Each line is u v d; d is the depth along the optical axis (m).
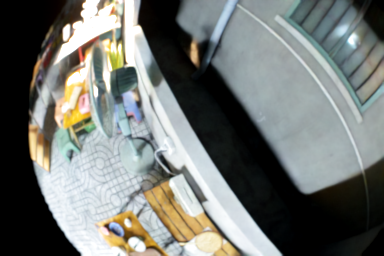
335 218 1.052
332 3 0.545
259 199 1.594
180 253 1.017
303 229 1.515
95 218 0.813
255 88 1.513
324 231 1.194
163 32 2.412
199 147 0.878
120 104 0.659
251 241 0.681
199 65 2.112
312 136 1.177
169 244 1.041
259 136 1.700
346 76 0.767
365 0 0.226
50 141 0.793
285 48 1.098
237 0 1.157
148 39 2.208
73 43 0.808
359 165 0.811
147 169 1.336
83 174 0.996
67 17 1.112
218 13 1.469
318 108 1.059
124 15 1.512
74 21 1.792
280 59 1.178
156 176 1.365
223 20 1.355
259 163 1.821
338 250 0.705
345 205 0.943
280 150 1.522
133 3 0.940
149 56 1.069
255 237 0.701
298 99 1.185
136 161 1.314
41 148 0.481
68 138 0.857
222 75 1.821
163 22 2.566
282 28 1.032
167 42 2.303
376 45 0.399
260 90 1.473
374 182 0.633
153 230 1.069
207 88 2.095
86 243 0.441
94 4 0.644
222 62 1.738
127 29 1.371
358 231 0.653
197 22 1.798
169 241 1.061
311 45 0.854
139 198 1.189
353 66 0.686
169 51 2.210
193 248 0.811
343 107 0.871
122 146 1.361
